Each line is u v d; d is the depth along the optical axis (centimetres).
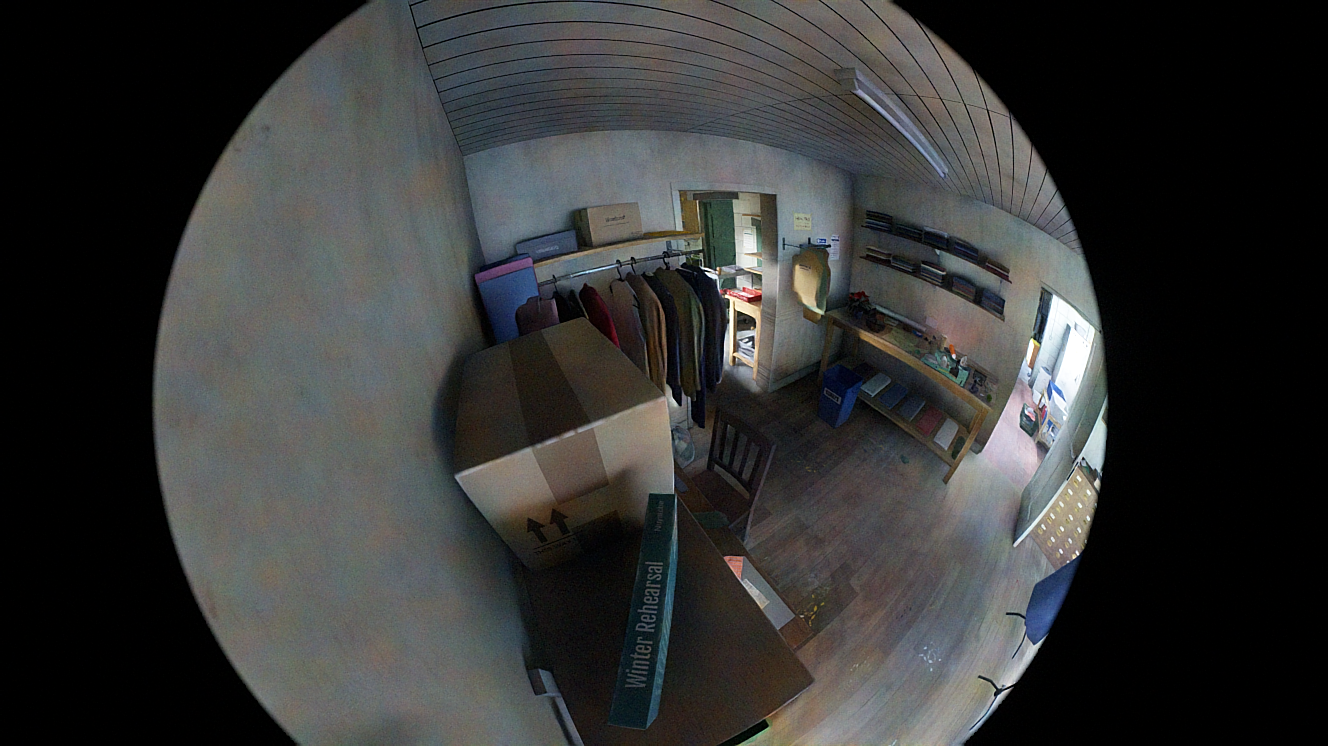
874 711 57.1
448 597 14.4
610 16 26.1
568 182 144.3
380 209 17.8
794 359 305.8
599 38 36.1
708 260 531.0
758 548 177.1
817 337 306.5
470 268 80.9
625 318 167.8
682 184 167.4
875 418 249.7
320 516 7.0
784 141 146.5
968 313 149.0
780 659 17.9
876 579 129.9
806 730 67.5
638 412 23.8
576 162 138.8
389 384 17.6
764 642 19.8
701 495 134.8
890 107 38.0
